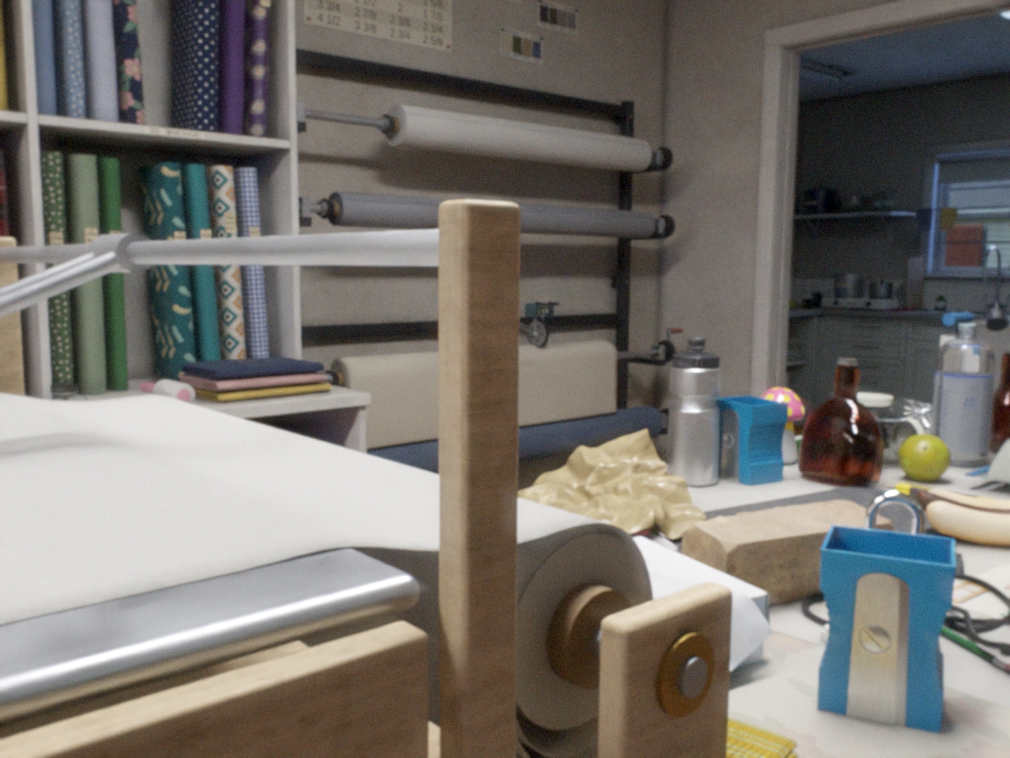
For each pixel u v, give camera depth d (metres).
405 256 0.312
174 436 0.609
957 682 0.703
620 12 3.661
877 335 6.629
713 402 1.321
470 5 3.178
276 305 2.560
